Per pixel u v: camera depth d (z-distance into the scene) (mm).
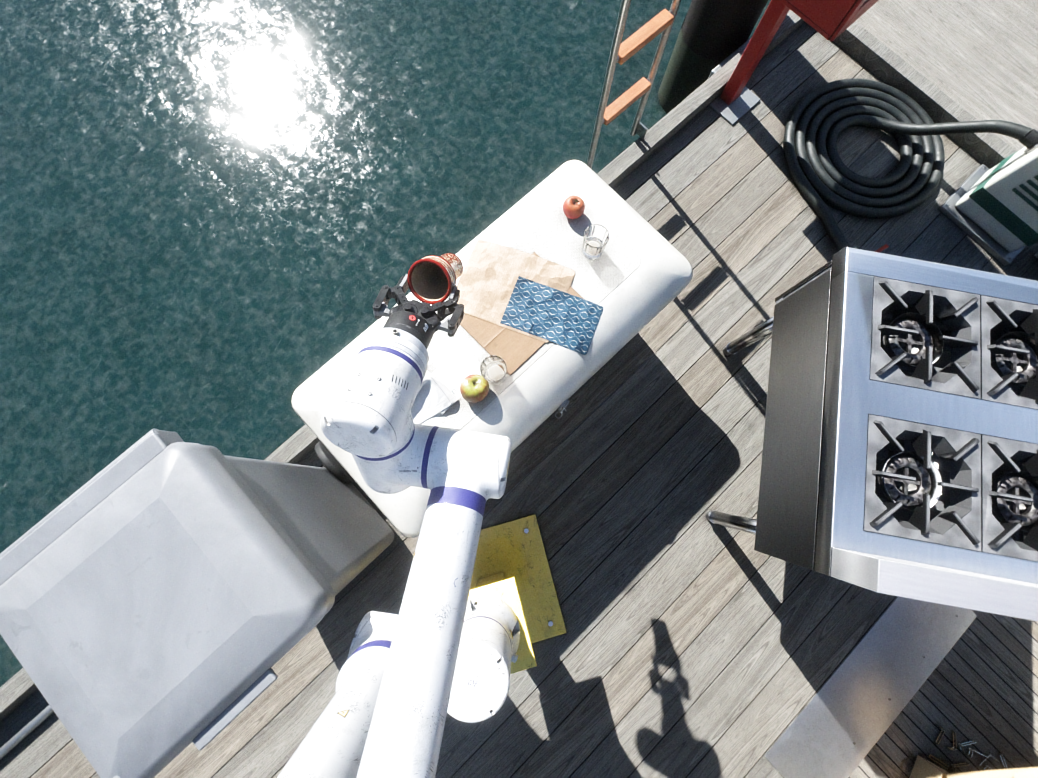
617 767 1563
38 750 1539
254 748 1553
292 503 1114
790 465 1203
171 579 820
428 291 800
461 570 583
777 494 1239
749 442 1776
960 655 1649
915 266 1122
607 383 1808
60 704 788
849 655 1642
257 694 821
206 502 855
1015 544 1004
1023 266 1936
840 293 1122
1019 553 1001
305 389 1192
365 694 768
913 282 1114
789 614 1664
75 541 836
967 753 1590
